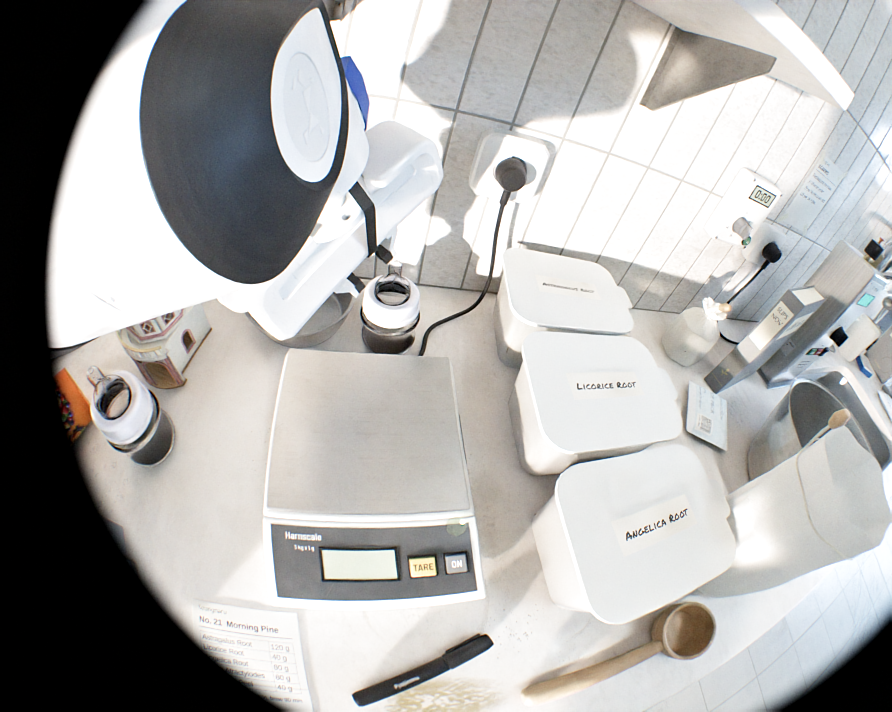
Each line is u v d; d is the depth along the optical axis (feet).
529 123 1.298
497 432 1.312
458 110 1.207
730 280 2.282
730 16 0.630
